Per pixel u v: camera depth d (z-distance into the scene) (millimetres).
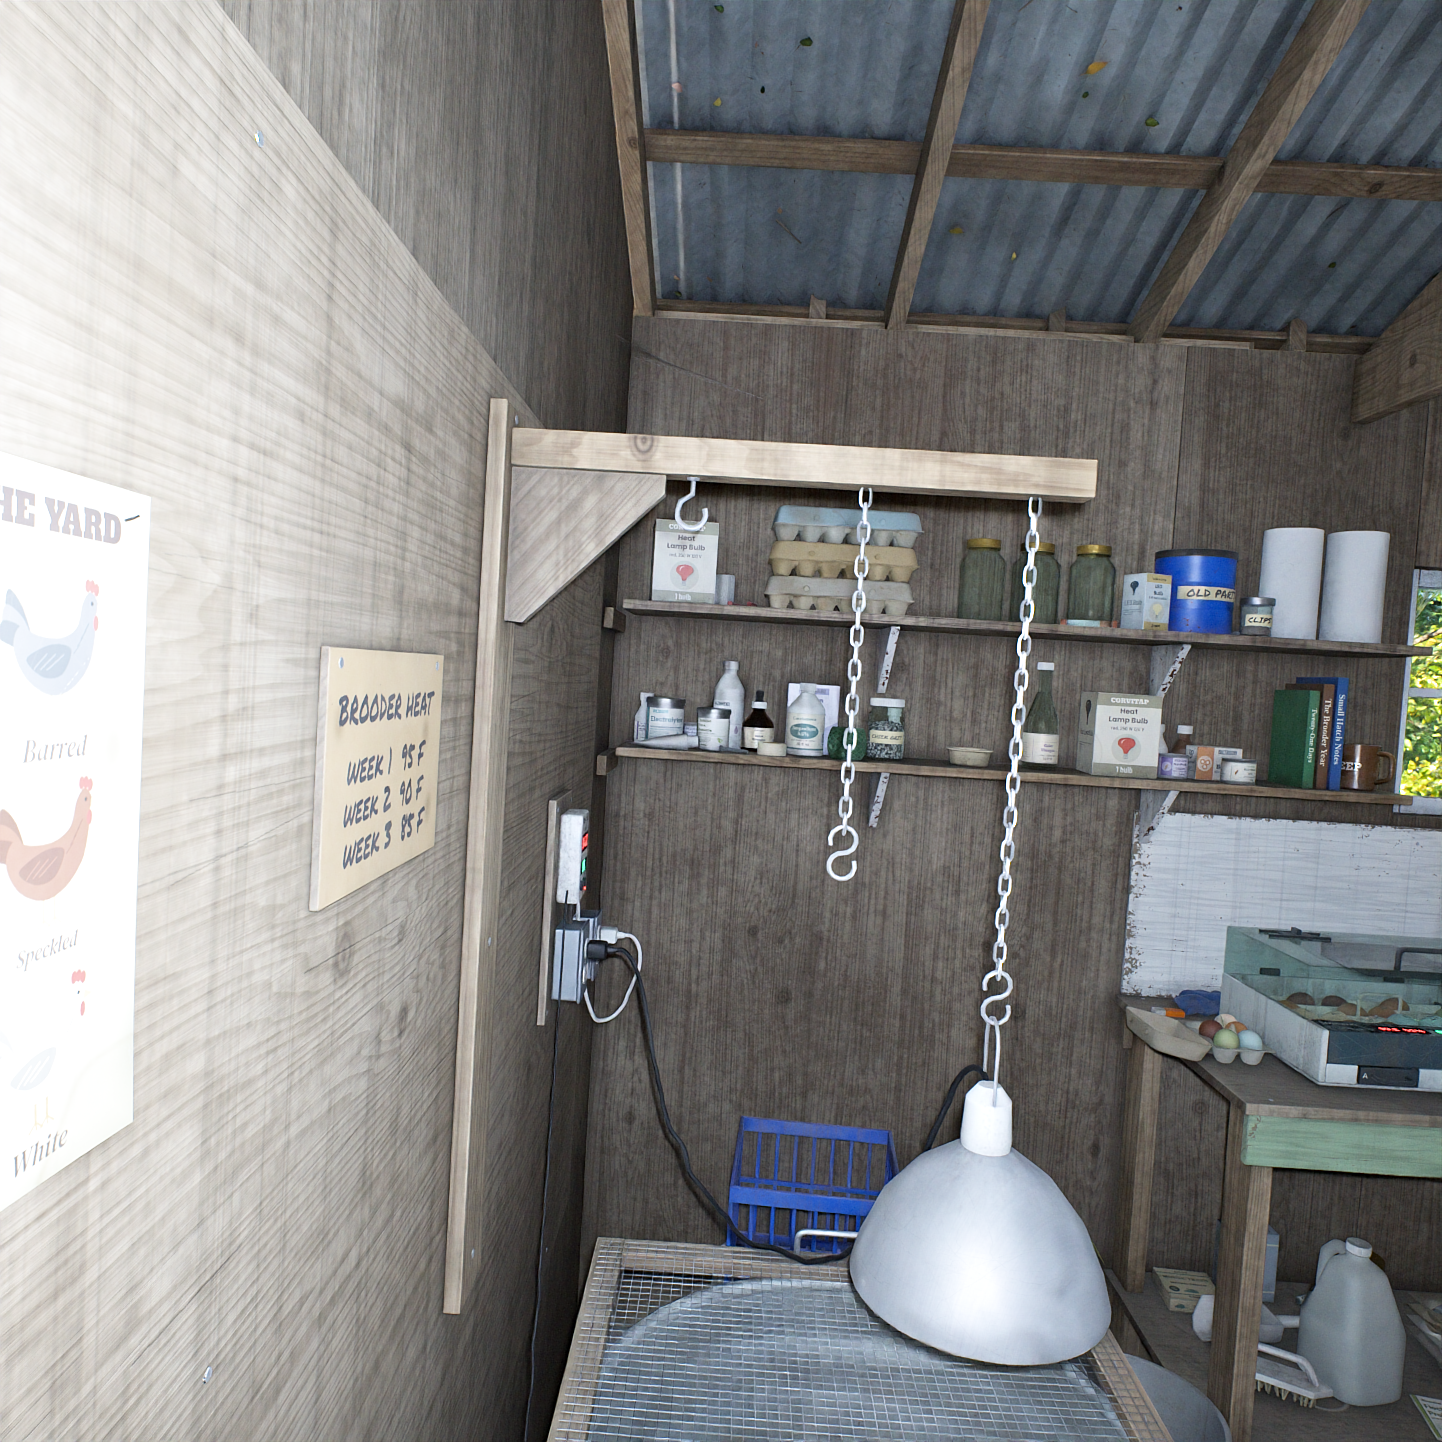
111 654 439
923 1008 2368
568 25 1403
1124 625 2157
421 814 887
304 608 637
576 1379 1138
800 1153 2388
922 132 1999
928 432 2318
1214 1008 2217
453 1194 1082
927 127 1945
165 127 460
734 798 2359
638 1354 1269
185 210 480
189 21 473
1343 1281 1980
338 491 679
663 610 2110
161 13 452
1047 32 1793
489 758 1067
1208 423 2304
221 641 538
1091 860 2347
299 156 593
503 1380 1466
